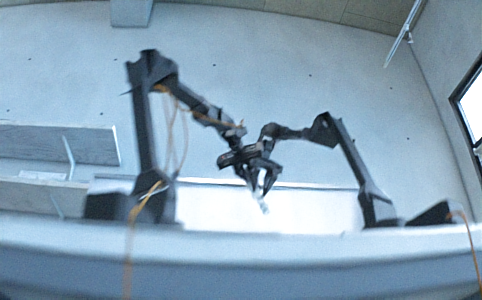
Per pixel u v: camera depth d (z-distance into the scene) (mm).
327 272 472
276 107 3043
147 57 773
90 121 2658
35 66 2855
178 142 2698
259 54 3358
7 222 417
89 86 2833
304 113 3064
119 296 412
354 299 464
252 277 454
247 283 449
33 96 2684
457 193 2929
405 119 3278
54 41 3051
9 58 2859
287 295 447
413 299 827
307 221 1891
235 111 2944
